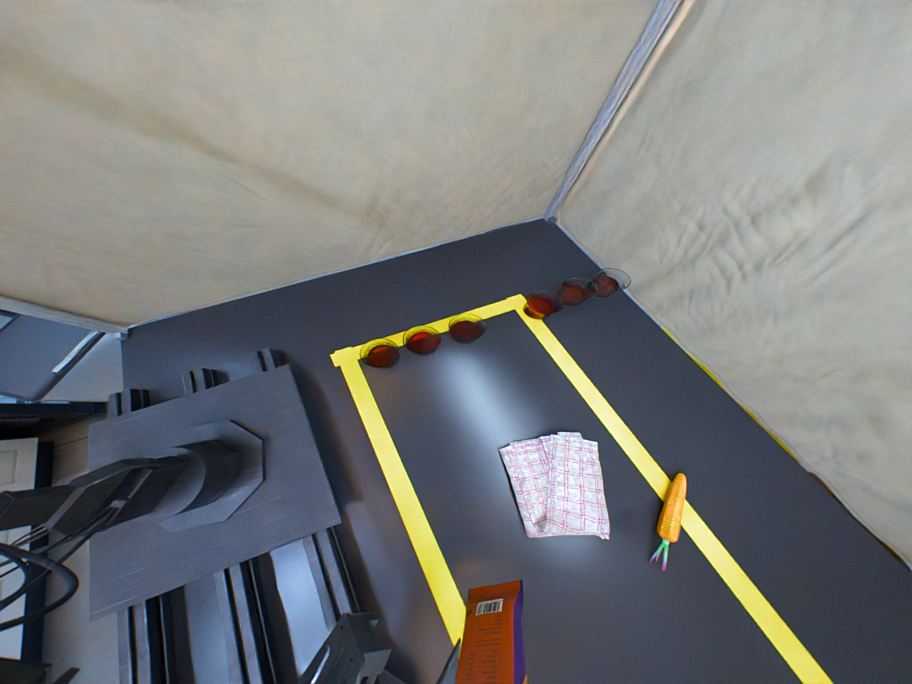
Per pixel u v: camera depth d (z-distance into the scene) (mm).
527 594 445
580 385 594
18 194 345
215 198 433
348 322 661
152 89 299
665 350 630
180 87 305
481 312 673
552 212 771
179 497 398
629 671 408
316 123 381
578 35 389
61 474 1261
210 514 448
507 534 480
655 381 598
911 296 326
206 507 452
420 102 402
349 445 542
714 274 504
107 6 242
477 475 519
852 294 366
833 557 466
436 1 308
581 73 442
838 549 471
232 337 644
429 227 683
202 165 385
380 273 724
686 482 514
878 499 453
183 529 446
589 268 731
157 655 396
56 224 392
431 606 439
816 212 361
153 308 630
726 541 476
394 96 384
